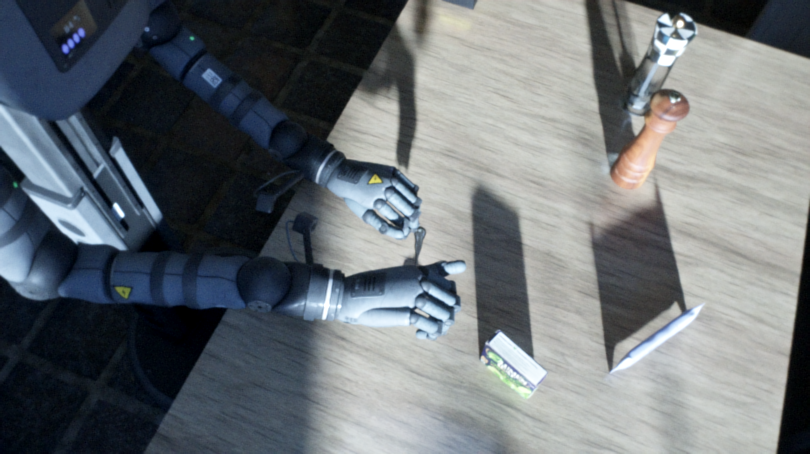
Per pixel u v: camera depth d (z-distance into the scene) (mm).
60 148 891
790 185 1063
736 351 924
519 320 939
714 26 2372
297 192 1031
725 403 888
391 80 1145
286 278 712
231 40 2273
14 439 1619
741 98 1149
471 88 1141
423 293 711
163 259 710
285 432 856
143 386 1477
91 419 1649
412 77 1149
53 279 697
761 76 1175
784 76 1177
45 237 702
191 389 879
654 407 884
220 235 1909
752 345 929
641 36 1213
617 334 932
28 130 834
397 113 1110
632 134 1103
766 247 1006
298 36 2290
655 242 1005
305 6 2361
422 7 1233
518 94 1138
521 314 943
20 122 816
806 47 1747
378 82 1142
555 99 1135
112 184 1044
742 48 1207
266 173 2016
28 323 1765
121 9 671
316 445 849
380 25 2325
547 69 1167
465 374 899
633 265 985
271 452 843
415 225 931
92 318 1777
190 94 2155
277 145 931
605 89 1149
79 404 1665
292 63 2230
